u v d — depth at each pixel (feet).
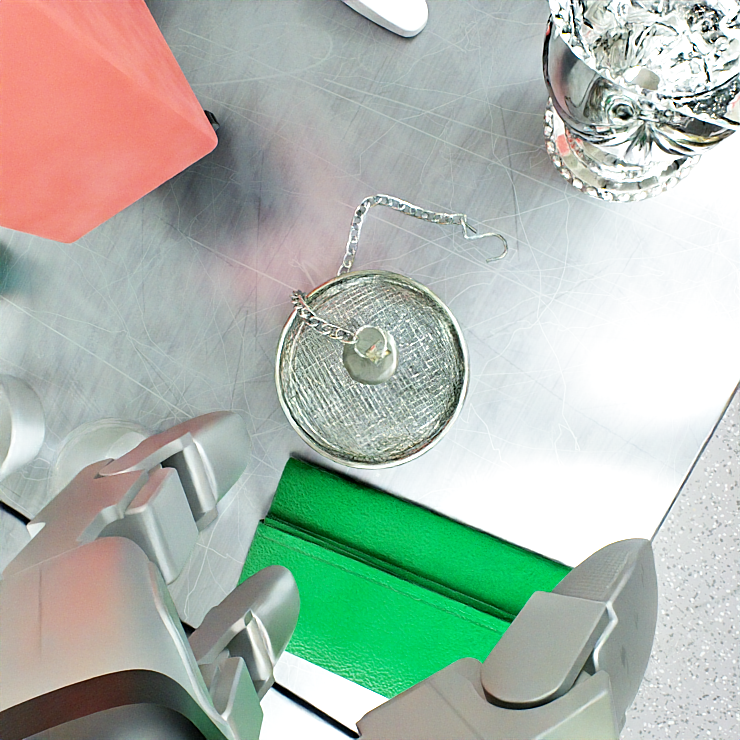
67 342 1.115
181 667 0.334
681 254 0.928
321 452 0.833
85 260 1.109
